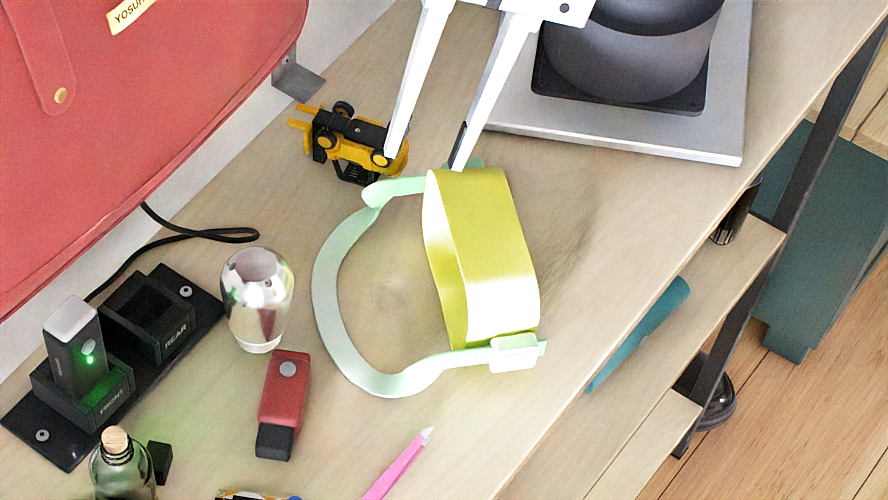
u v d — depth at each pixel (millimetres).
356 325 1051
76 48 693
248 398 1022
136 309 1042
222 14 767
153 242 1087
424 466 992
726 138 1117
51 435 1004
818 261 1877
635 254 1077
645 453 1831
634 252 1078
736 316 1701
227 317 1013
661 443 1838
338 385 1026
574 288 1063
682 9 1080
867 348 2066
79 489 989
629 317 1049
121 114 740
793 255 1898
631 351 1462
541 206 1101
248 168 1126
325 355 1039
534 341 980
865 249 1811
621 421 1442
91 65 705
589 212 1097
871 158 1705
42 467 998
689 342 1487
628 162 1121
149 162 783
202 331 1044
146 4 712
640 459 1827
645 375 1468
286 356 1015
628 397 1456
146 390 1021
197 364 1037
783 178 1815
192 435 1008
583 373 1027
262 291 970
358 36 1248
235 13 777
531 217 1096
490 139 1135
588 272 1070
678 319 1501
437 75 1169
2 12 651
